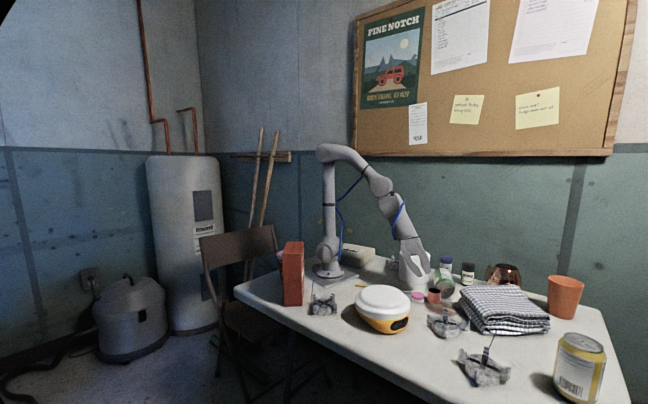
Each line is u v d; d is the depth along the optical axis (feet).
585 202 2.733
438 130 3.443
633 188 2.521
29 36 4.544
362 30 3.882
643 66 2.382
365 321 2.423
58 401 4.279
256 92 5.571
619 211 2.597
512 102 2.934
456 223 3.524
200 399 4.348
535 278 3.079
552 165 2.848
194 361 5.164
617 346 2.742
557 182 2.843
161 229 5.567
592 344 1.597
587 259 2.785
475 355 1.904
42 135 4.825
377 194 2.903
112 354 4.906
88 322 5.644
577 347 1.563
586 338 1.652
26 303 4.912
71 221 5.252
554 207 2.887
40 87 4.736
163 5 6.014
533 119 2.843
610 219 2.642
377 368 1.954
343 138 4.418
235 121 6.151
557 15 2.626
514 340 2.182
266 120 5.501
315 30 4.456
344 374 4.898
